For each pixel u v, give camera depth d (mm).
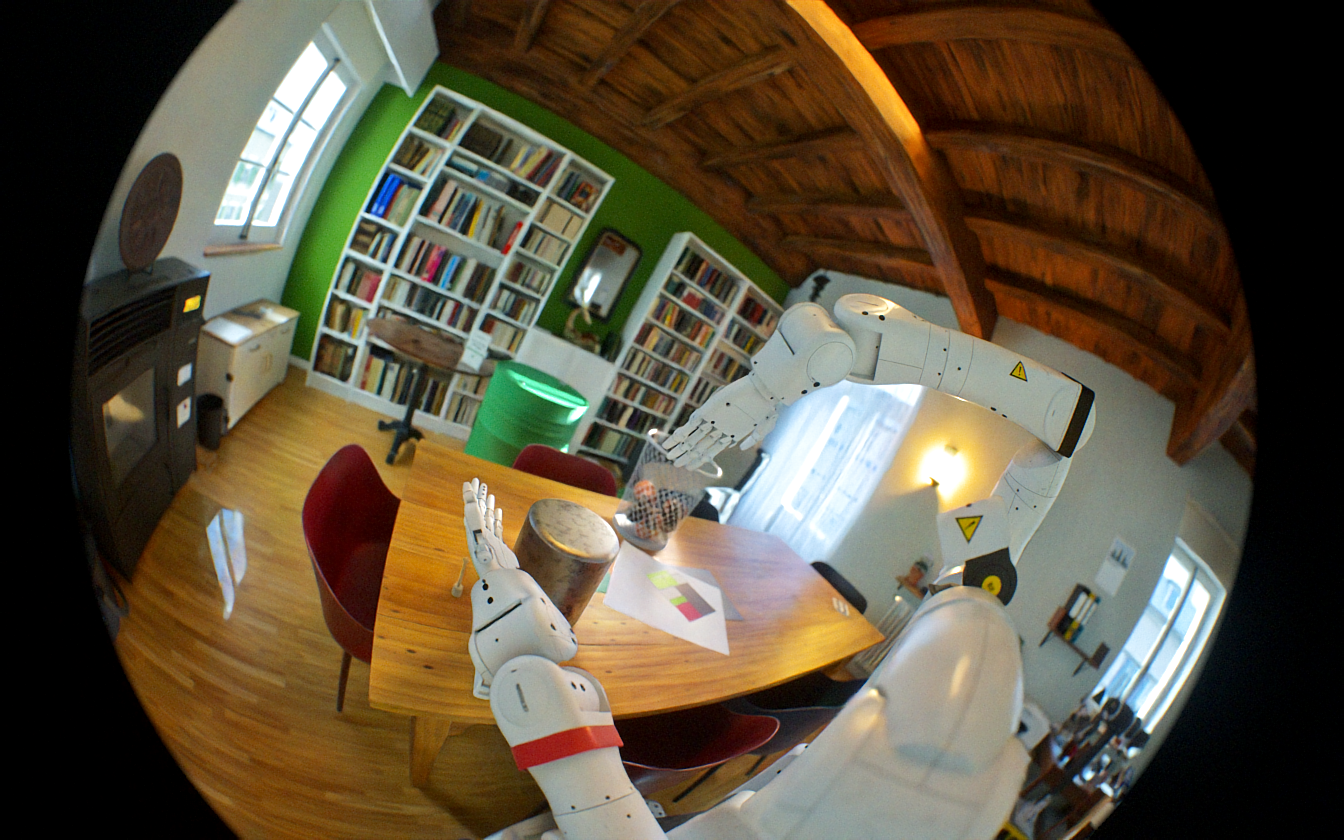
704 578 1227
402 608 513
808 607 1365
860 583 2480
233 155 463
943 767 67
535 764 194
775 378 424
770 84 1459
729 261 3501
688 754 762
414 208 1865
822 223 2777
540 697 236
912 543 2269
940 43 592
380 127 1595
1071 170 599
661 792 918
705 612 1028
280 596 737
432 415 2535
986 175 1100
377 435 2054
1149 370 810
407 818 400
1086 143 394
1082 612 920
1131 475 953
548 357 2787
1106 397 1228
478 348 2039
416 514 761
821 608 1405
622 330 3270
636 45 1503
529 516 552
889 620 2067
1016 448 1811
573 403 2029
